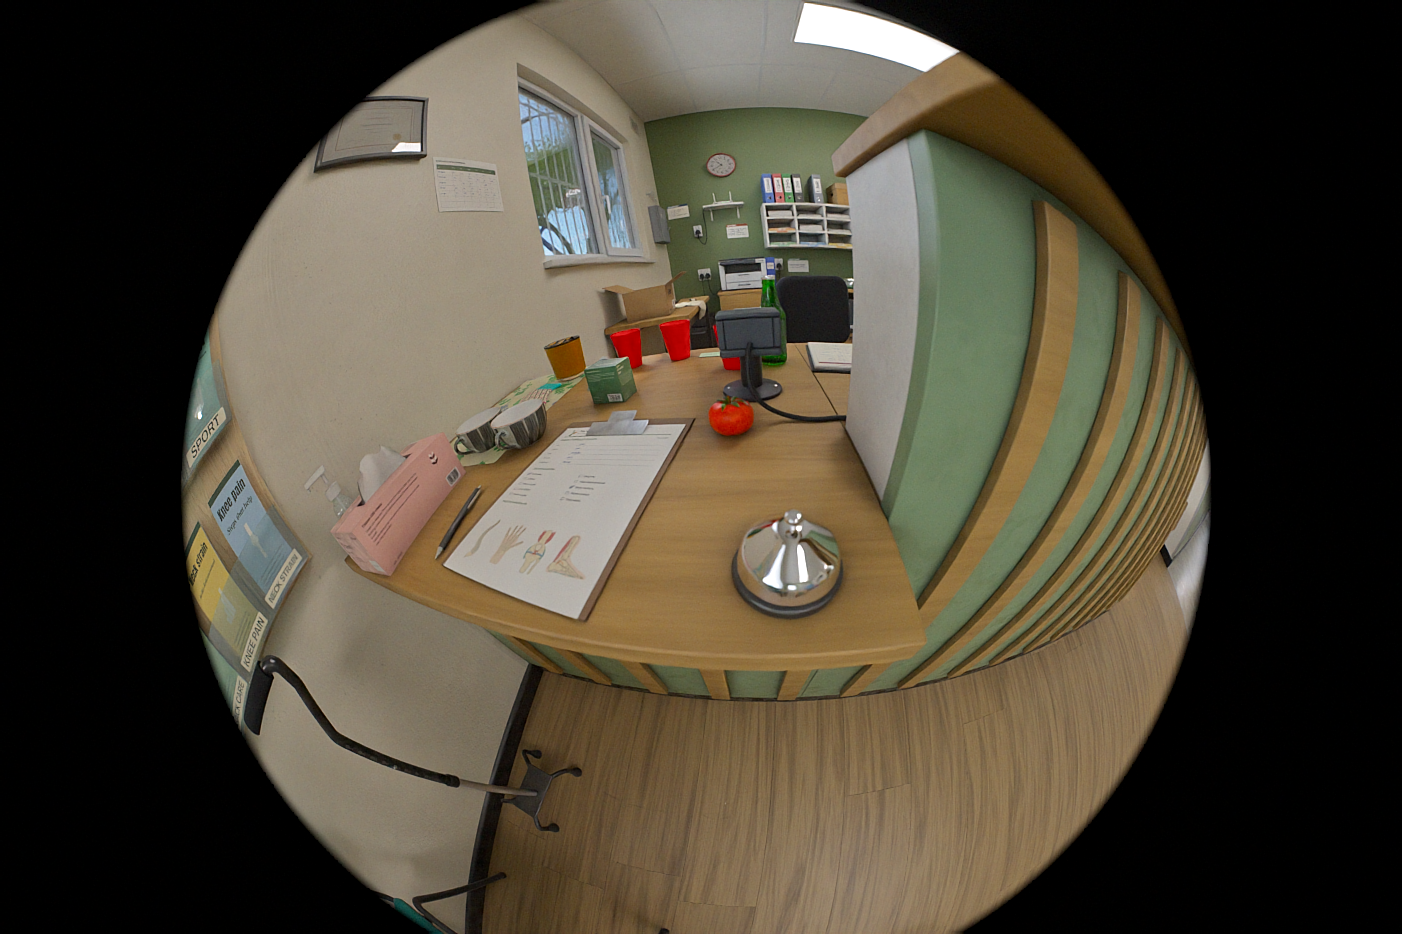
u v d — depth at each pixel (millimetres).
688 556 256
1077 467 160
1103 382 99
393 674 366
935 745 493
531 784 499
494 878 225
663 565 252
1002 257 92
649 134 1682
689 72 789
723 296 2462
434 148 237
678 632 203
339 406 302
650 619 214
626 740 687
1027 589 304
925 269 130
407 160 190
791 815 466
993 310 119
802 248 2401
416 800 249
